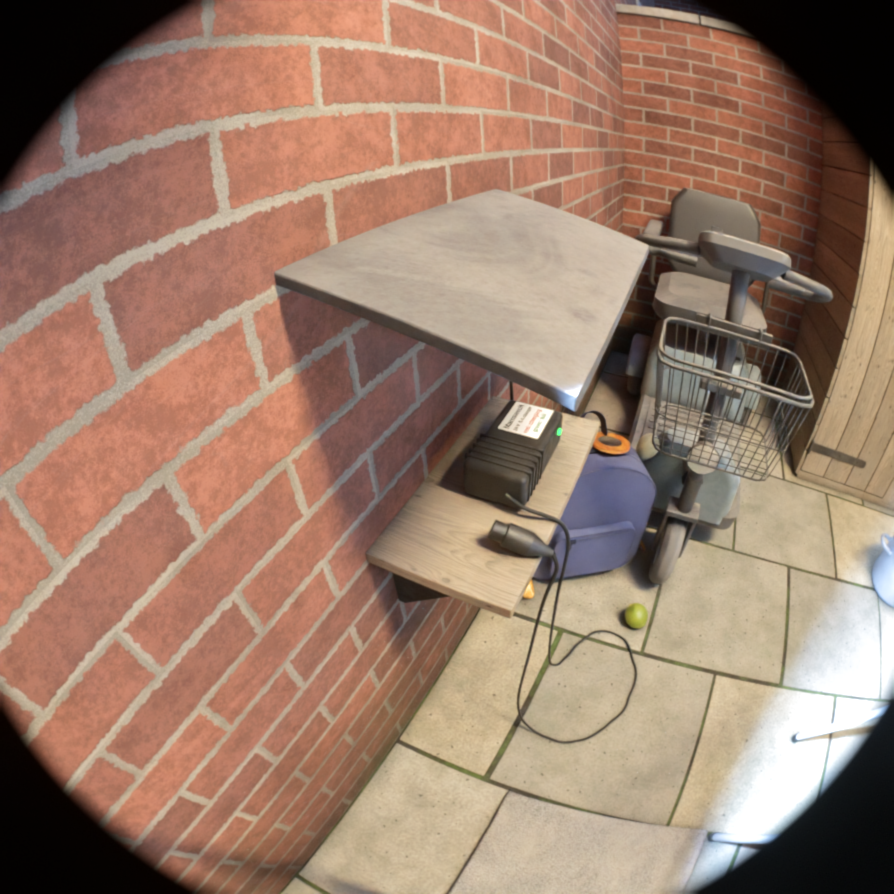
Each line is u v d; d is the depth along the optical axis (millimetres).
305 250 363
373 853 677
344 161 363
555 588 1235
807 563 1155
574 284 410
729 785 689
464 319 325
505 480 605
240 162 269
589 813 717
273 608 446
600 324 360
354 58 311
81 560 236
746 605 1091
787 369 1823
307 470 450
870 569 1059
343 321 439
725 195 1535
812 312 1466
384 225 445
